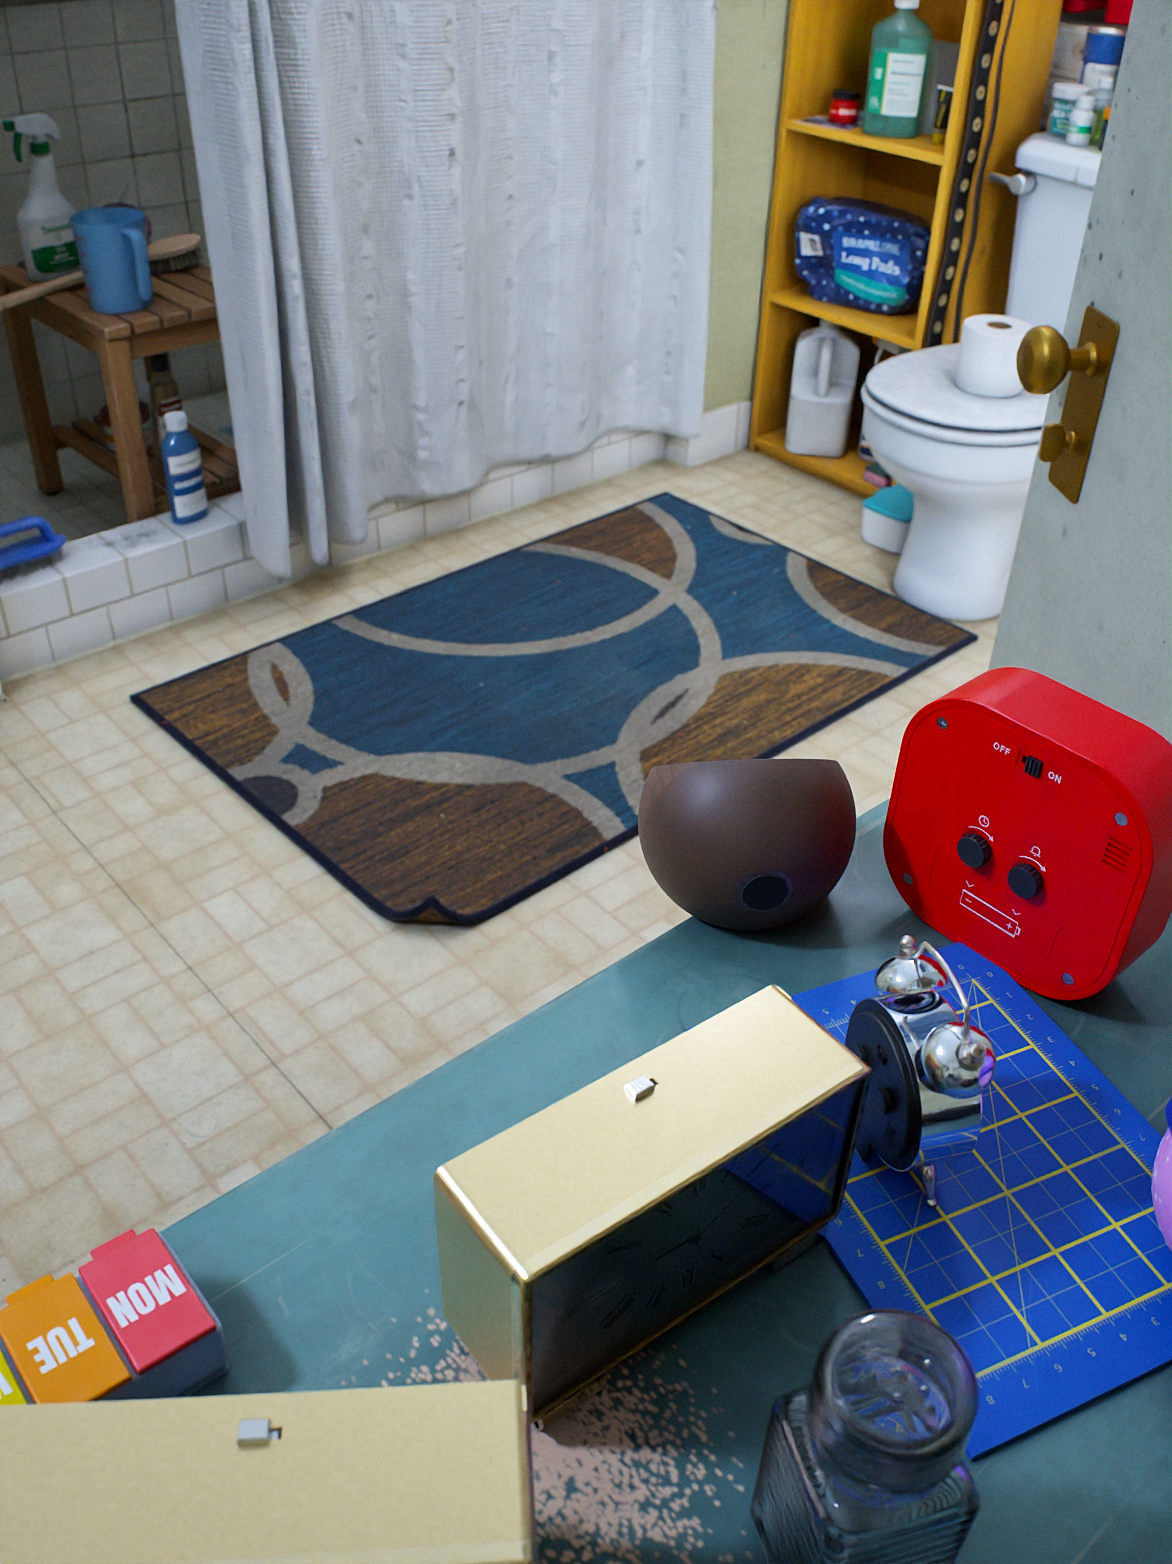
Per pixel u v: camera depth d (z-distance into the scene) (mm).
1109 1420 390
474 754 2053
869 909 572
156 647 2297
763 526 2748
